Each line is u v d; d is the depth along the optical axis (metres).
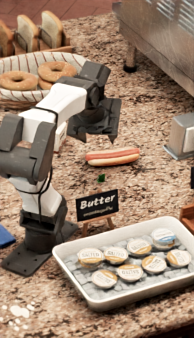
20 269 1.854
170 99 2.428
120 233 1.901
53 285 1.835
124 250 1.854
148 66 2.563
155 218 2.023
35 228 1.861
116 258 1.833
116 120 1.949
